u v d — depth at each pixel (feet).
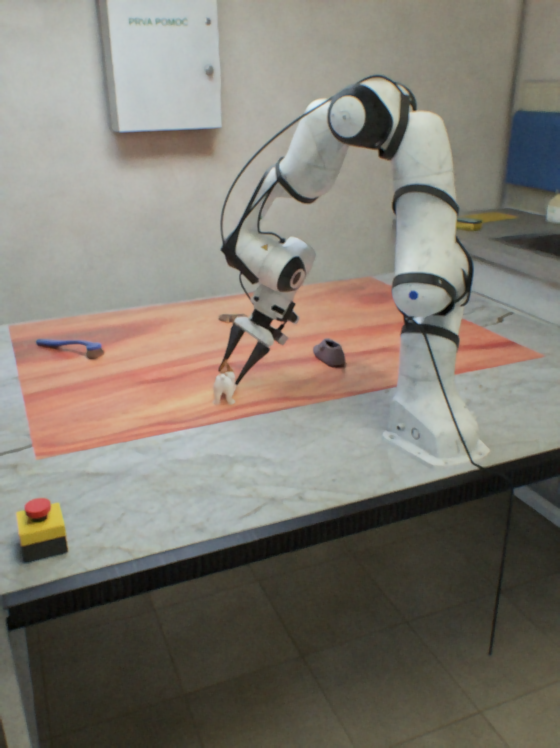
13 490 4.137
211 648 6.204
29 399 5.323
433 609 6.605
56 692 5.787
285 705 5.622
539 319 7.314
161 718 5.530
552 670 5.900
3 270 7.958
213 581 7.038
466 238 8.223
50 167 7.756
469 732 5.357
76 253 8.197
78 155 7.821
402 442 4.524
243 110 8.333
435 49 8.978
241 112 8.333
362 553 7.407
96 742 5.339
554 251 8.427
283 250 4.862
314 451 4.501
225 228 8.776
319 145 4.269
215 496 4.034
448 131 9.475
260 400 5.225
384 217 9.579
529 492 7.165
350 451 4.492
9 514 3.905
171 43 7.308
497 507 8.150
